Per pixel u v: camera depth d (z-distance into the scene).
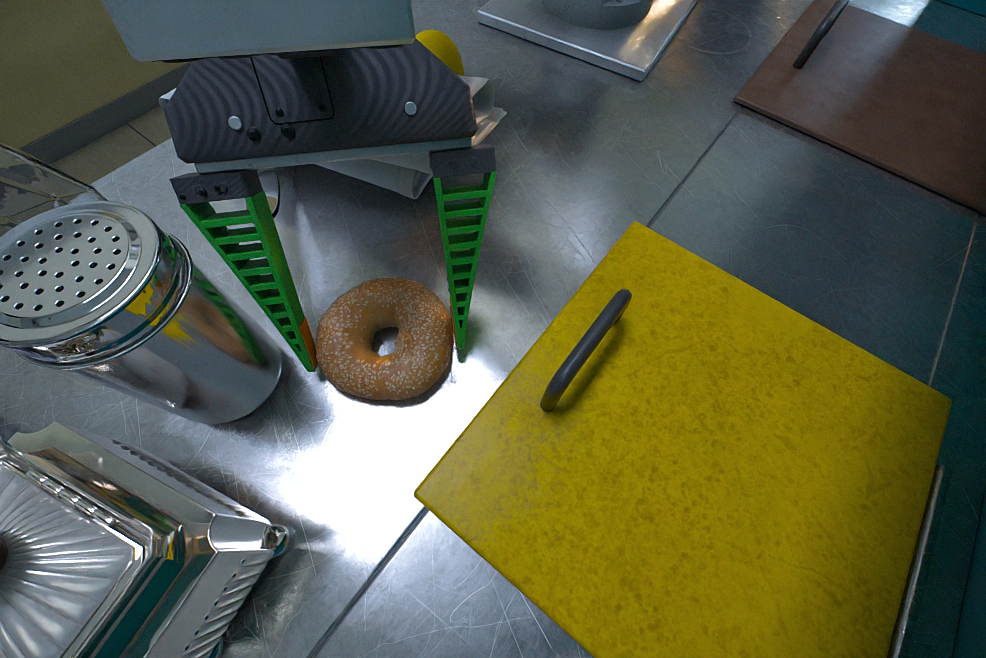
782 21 0.496
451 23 0.468
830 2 0.506
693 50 0.461
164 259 0.165
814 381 0.279
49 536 0.142
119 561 0.144
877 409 0.271
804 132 0.402
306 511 0.238
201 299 0.188
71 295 0.151
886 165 0.380
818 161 0.387
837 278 0.327
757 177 0.374
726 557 0.229
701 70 0.445
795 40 0.465
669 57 0.454
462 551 0.232
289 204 0.340
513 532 0.231
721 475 0.249
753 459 0.254
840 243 0.343
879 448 0.260
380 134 0.200
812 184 0.373
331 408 0.265
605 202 0.354
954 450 0.268
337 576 0.224
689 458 0.253
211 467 0.247
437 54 0.360
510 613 0.220
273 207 0.262
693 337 0.290
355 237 0.328
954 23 0.508
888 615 0.219
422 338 0.260
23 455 0.157
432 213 0.342
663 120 0.405
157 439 0.253
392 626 0.215
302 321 0.254
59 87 1.394
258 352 0.236
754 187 0.369
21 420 0.255
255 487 0.243
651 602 0.218
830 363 0.285
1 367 0.270
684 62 0.451
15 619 0.131
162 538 0.155
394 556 0.230
